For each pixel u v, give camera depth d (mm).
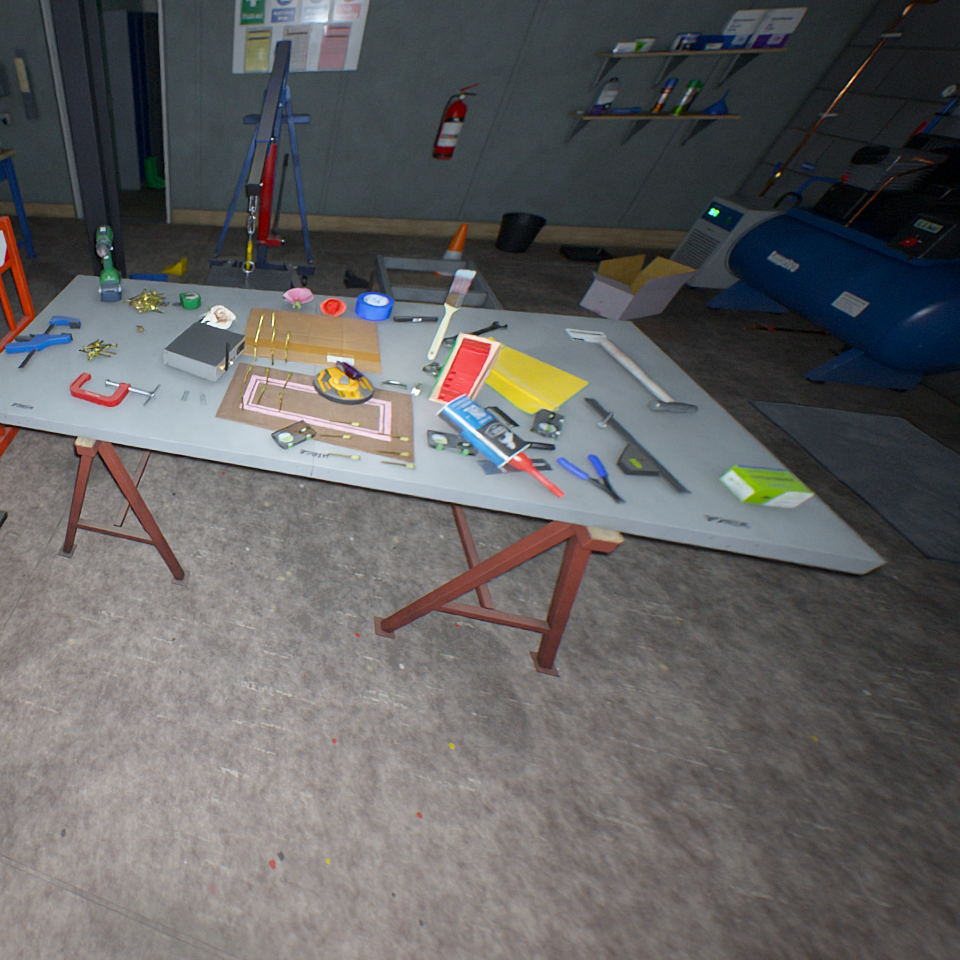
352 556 1644
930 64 2384
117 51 4808
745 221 2789
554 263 3528
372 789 1140
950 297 1874
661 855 1031
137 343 1424
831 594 1471
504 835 1066
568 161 3486
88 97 2460
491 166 3635
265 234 3027
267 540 1709
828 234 2349
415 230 4068
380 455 1011
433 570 1589
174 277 3604
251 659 1387
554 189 3621
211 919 983
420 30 3243
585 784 1131
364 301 1485
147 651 1417
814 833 1049
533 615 1456
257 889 1015
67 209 4853
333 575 1589
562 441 1024
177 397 1203
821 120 2808
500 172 3645
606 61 3076
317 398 1171
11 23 3902
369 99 3572
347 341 1377
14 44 3999
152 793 1151
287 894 1007
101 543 1727
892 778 1118
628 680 1304
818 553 798
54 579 1619
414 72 3397
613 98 3133
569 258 3543
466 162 3663
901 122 2468
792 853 1025
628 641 1385
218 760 1198
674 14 2881
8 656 1422
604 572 1559
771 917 955
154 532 1430
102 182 2917
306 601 1521
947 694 1248
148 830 1097
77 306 1638
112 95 5090
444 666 1351
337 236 4170
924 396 2184
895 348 2013
